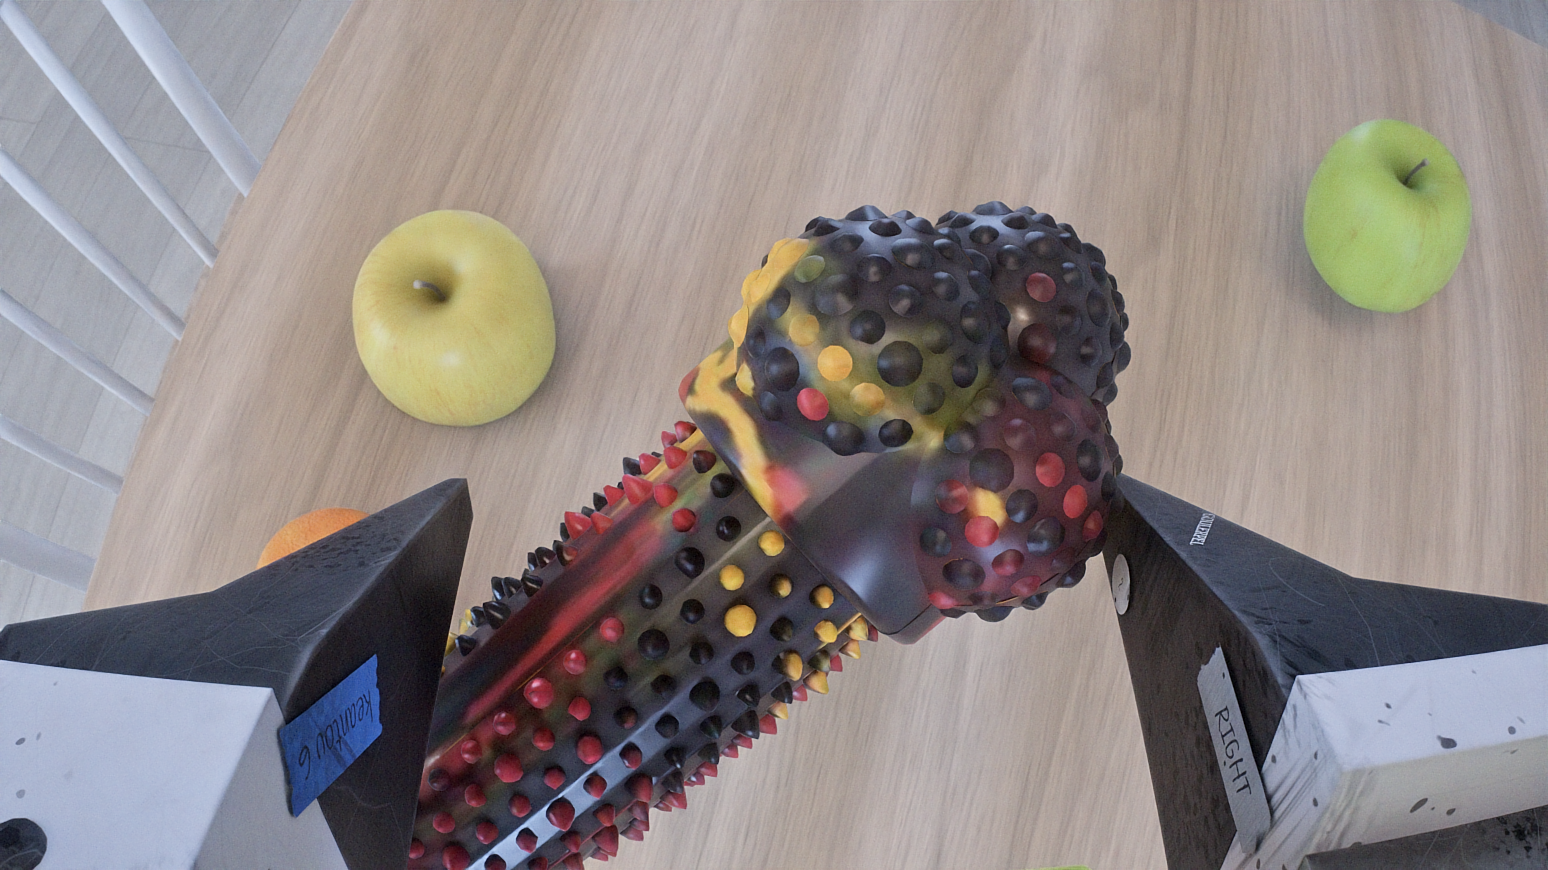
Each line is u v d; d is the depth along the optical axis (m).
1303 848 0.076
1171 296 0.459
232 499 0.406
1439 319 0.467
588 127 0.470
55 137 1.316
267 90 1.349
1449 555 0.426
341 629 0.097
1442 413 0.450
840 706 0.394
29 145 1.310
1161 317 0.455
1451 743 0.072
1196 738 0.102
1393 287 0.393
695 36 0.490
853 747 0.390
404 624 0.115
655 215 0.457
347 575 0.107
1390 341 0.460
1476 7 1.572
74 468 0.621
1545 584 0.424
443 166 0.460
